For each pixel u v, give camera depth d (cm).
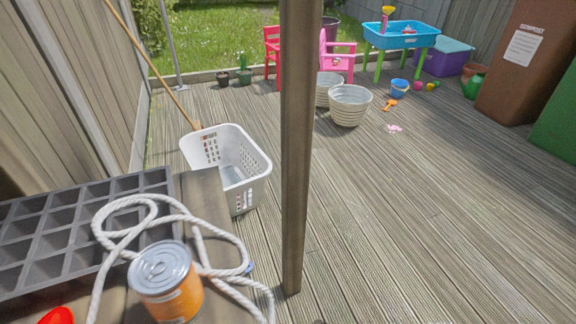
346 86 236.8
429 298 125.7
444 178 186.0
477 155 205.0
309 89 65.6
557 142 200.6
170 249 39.0
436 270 136.2
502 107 232.4
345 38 406.7
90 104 130.0
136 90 230.8
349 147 211.8
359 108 214.1
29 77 87.8
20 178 59.1
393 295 126.9
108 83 162.5
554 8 187.8
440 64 300.3
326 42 281.9
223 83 284.0
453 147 212.3
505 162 199.2
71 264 43.8
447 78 309.3
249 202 158.7
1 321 42.0
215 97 271.3
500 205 168.1
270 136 221.6
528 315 121.0
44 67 97.3
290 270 112.8
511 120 229.6
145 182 58.9
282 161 82.9
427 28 290.3
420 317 119.5
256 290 128.2
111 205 51.3
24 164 61.2
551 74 205.8
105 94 152.3
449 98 273.4
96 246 46.4
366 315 120.2
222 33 426.7
